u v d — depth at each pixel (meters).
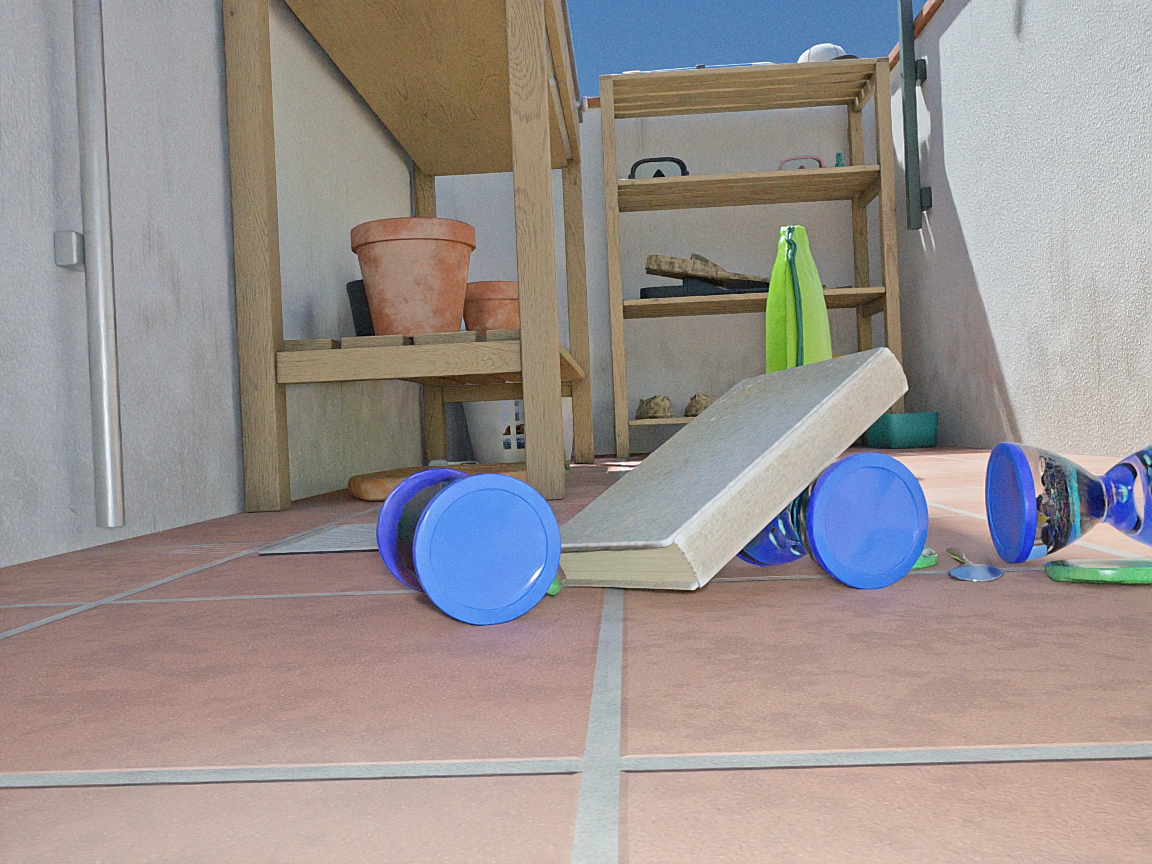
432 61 1.652
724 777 0.252
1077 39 1.691
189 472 1.121
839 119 2.992
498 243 3.049
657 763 0.265
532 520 0.471
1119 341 1.594
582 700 0.329
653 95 2.799
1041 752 0.260
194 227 1.163
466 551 0.460
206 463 1.167
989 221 2.128
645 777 0.255
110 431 0.880
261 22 1.260
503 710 0.321
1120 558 0.576
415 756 0.280
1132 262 1.543
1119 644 0.372
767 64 2.679
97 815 0.246
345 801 0.248
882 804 0.230
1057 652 0.364
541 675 0.365
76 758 0.291
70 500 0.880
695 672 0.359
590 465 2.254
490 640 0.429
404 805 0.243
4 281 0.800
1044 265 1.863
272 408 1.247
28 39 0.848
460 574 0.459
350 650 0.422
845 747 0.271
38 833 0.236
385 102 1.845
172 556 0.804
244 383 1.249
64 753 0.297
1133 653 0.358
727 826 0.222
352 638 0.446
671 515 0.493
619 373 2.662
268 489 1.248
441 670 0.379
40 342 0.845
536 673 0.368
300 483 1.498
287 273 1.482
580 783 0.253
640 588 0.547
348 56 1.614
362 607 0.526
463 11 1.461
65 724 0.328
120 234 0.990
